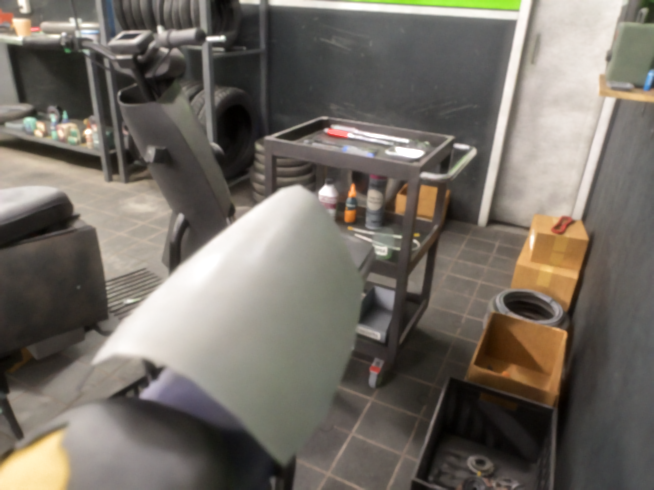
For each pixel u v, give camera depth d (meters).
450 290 2.341
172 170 1.530
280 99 3.336
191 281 0.713
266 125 3.413
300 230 0.819
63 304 1.339
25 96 4.460
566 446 1.372
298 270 0.764
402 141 1.700
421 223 1.837
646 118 1.465
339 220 1.887
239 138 3.428
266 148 1.551
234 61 3.383
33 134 3.707
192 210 1.637
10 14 4.002
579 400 1.353
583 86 2.627
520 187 2.961
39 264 1.261
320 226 0.858
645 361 0.795
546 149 2.821
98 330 1.494
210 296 0.676
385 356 1.653
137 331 0.641
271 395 0.630
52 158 3.833
